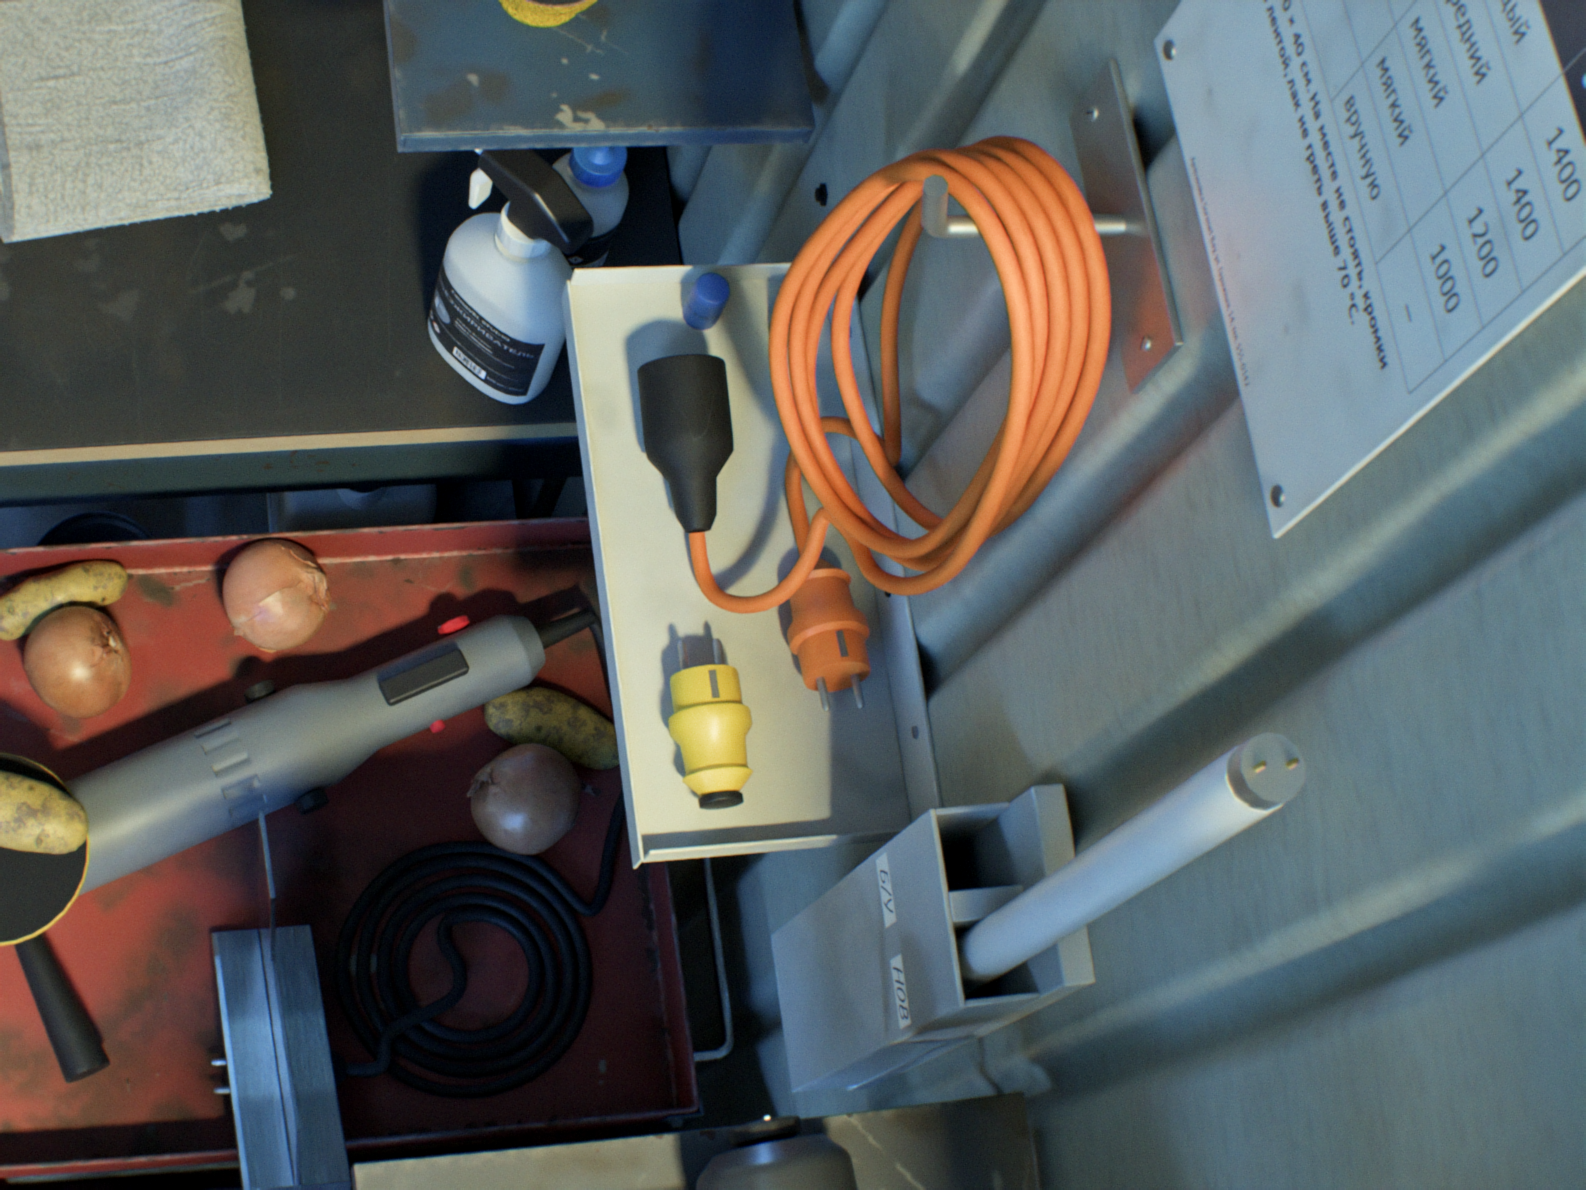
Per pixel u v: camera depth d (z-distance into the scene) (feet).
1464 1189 2.398
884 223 3.478
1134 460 3.256
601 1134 6.177
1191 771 3.062
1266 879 2.851
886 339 3.917
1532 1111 2.265
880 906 3.801
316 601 5.295
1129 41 3.077
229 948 5.154
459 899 5.299
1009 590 3.765
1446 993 2.433
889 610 4.214
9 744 5.278
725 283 4.310
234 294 5.347
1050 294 3.082
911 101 3.944
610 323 4.372
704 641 4.204
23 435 5.162
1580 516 2.150
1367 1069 2.610
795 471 4.282
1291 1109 2.800
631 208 5.577
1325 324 2.598
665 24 4.408
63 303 5.275
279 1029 4.805
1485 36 2.214
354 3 5.641
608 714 5.526
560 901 5.335
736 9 4.445
